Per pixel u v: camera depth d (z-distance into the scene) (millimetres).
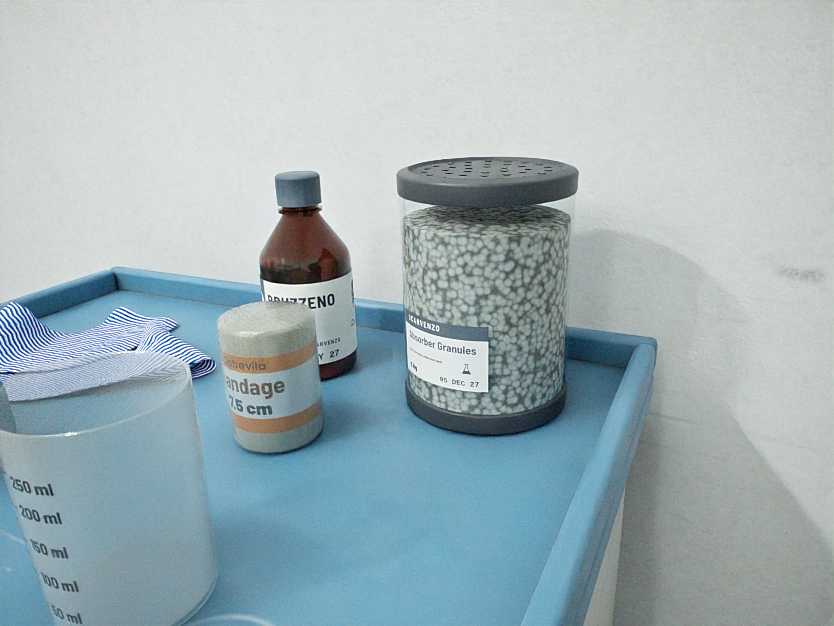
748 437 488
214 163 624
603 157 467
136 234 704
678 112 437
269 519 316
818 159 411
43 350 515
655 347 452
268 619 258
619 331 504
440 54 494
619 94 449
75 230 745
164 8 590
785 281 442
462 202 335
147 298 645
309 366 365
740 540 518
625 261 485
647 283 483
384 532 305
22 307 522
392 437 384
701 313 473
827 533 486
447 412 383
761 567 517
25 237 790
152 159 657
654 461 527
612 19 435
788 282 441
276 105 572
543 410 385
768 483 493
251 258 643
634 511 550
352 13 514
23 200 768
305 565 286
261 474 353
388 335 534
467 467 353
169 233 681
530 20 458
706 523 526
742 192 436
